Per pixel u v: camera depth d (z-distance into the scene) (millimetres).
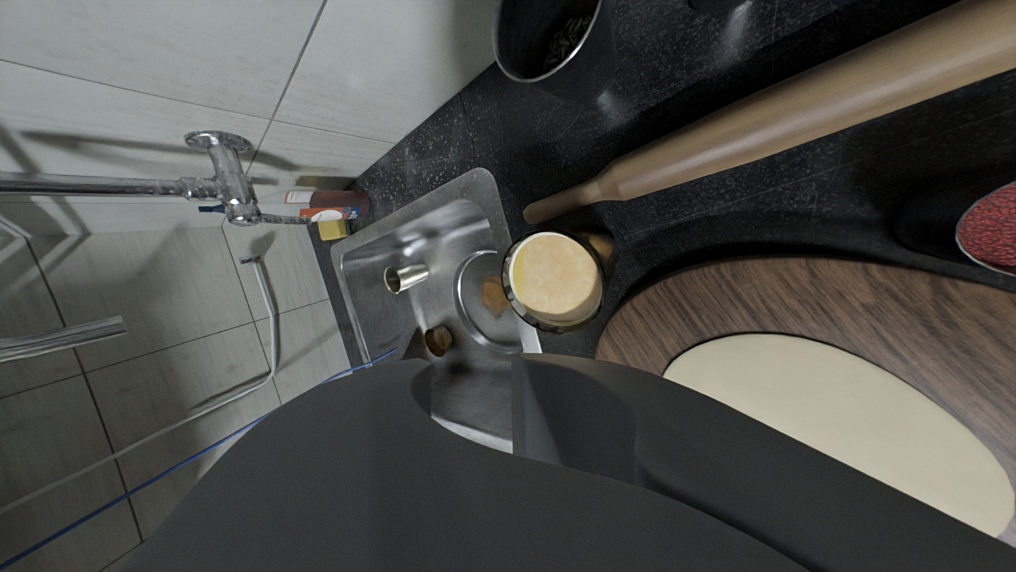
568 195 239
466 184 342
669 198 220
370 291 676
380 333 676
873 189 164
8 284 399
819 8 162
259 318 592
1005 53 121
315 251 696
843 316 157
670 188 219
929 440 149
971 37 121
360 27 210
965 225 131
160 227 496
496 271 574
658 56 206
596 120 240
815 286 160
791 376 172
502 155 304
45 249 422
